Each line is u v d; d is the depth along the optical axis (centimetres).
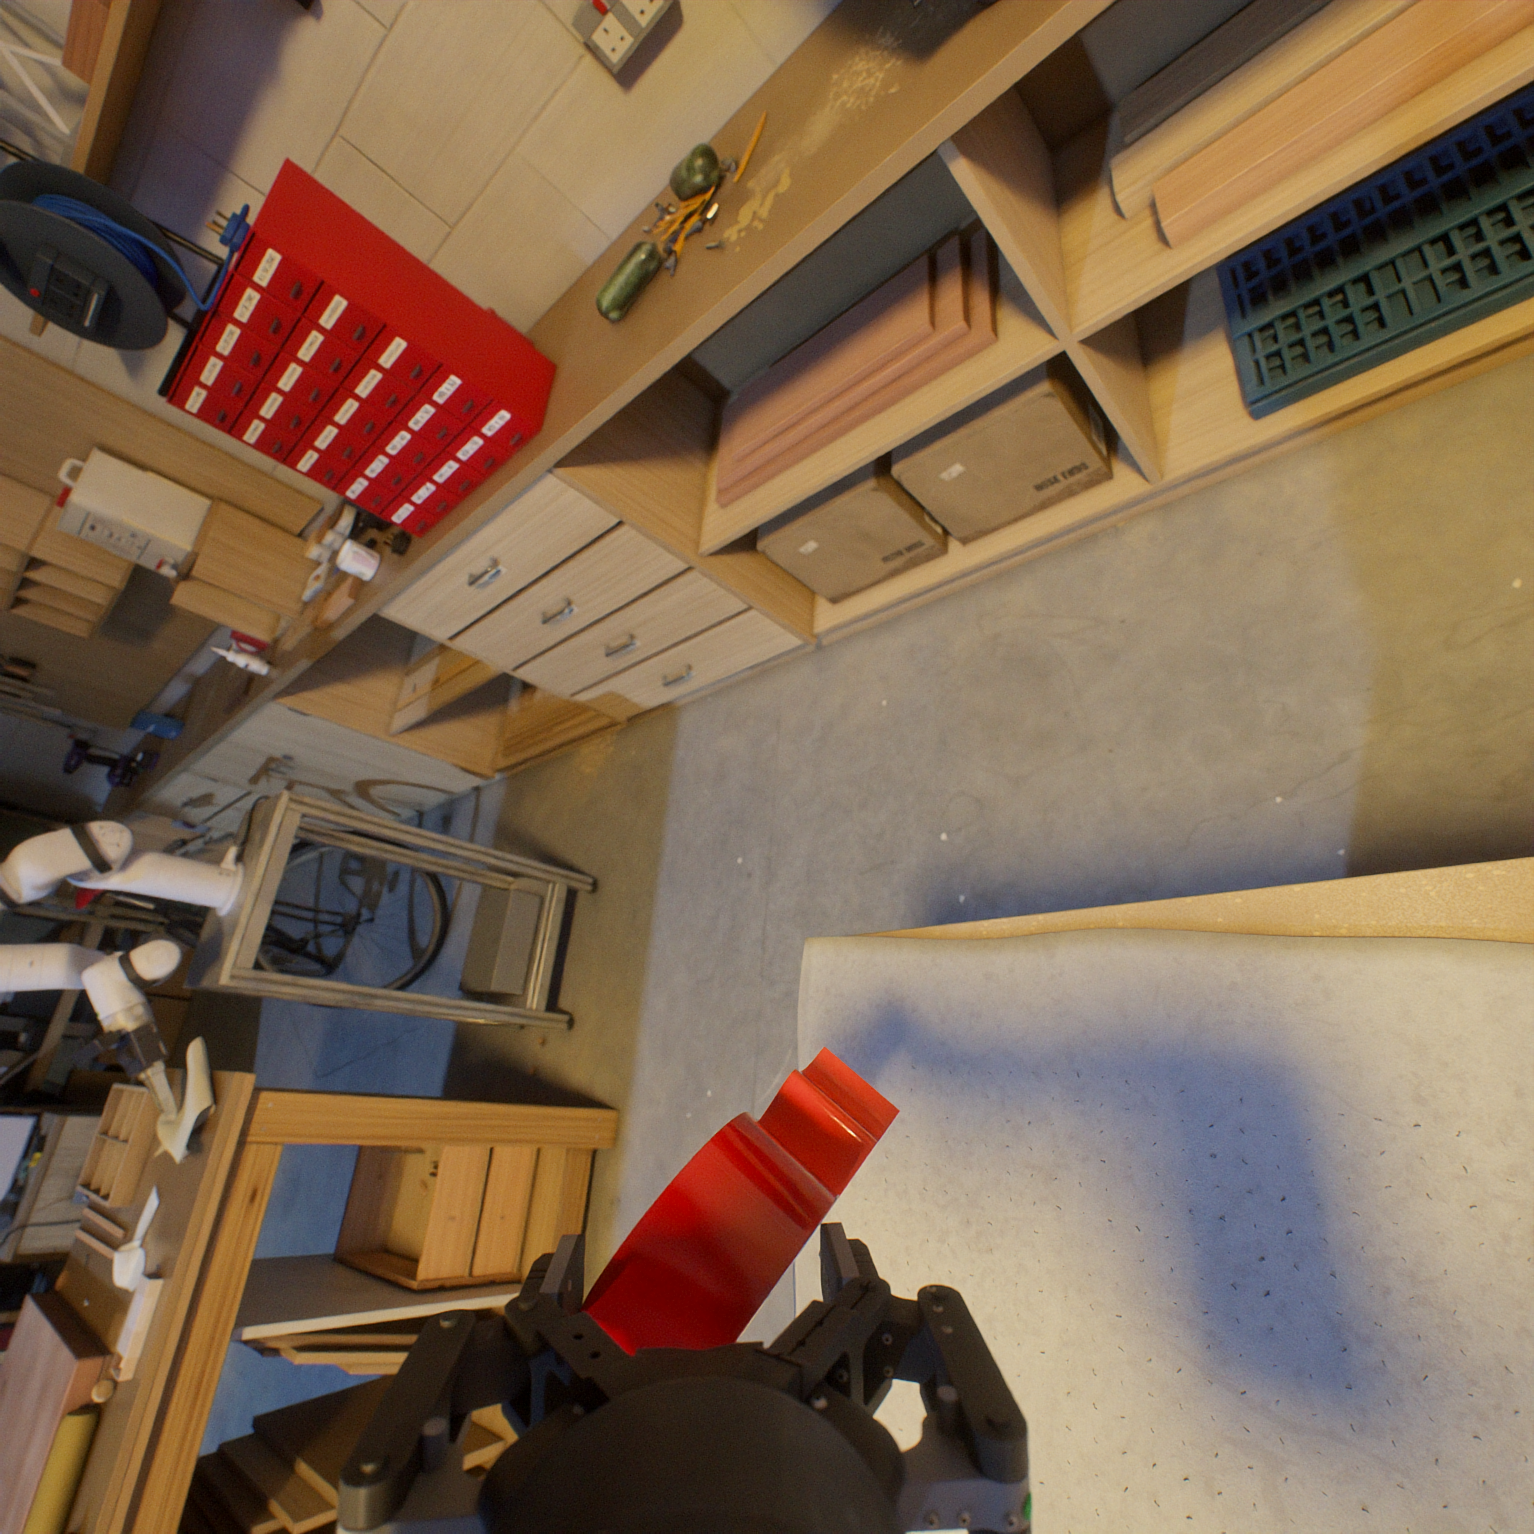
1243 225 107.6
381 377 141.2
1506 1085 34.8
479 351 143.7
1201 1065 42.8
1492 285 116.7
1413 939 38.6
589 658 215.6
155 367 194.3
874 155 99.9
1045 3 85.9
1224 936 44.1
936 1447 16.9
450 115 140.4
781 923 190.7
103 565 243.2
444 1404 17.9
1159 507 159.1
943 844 167.1
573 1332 19.0
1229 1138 41.0
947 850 166.0
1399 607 124.7
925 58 99.4
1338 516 135.4
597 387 138.1
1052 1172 46.2
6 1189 338.0
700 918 210.8
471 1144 177.6
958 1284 47.6
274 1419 189.9
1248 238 107.5
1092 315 120.5
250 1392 290.3
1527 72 89.3
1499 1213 33.7
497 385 145.0
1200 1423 38.0
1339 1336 35.8
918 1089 53.4
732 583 182.4
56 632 312.6
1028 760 160.1
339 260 127.1
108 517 215.0
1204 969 44.3
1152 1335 40.4
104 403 203.4
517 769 307.5
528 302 172.6
